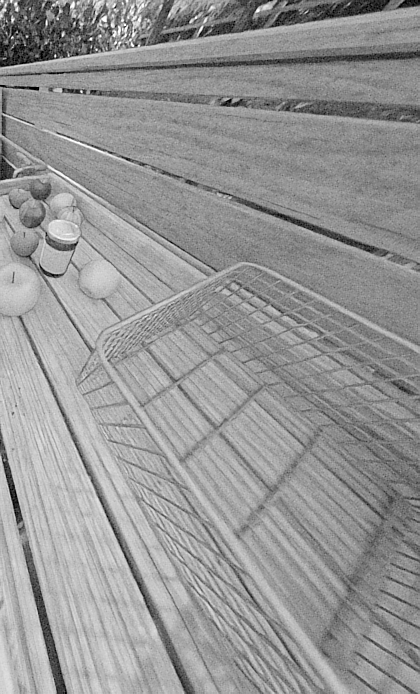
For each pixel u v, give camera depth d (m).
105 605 0.141
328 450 0.203
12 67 0.856
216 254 0.343
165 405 0.228
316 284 0.254
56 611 0.139
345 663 0.129
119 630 0.134
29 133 0.868
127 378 0.248
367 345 0.231
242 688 0.123
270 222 0.277
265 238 0.285
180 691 0.121
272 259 0.284
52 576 0.148
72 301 0.333
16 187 0.633
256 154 0.275
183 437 0.208
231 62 0.284
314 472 0.191
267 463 0.195
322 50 0.210
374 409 0.184
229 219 0.317
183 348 0.277
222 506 0.175
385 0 4.598
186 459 0.193
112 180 0.510
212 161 0.319
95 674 0.124
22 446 0.200
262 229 0.286
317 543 0.164
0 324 0.300
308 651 0.075
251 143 0.277
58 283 0.362
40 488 0.180
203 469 0.191
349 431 0.211
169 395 0.235
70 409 0.224
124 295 0.345
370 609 0.146
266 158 0.267
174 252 0.407
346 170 0.218
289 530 0.166
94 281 0.308
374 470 0.193
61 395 0.233
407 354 0.167
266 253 0.288
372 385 0.234
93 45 3.872
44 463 0.192
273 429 0.214
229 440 0.208
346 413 0.210
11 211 0.560
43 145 0.783
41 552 0.156
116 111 0.456
